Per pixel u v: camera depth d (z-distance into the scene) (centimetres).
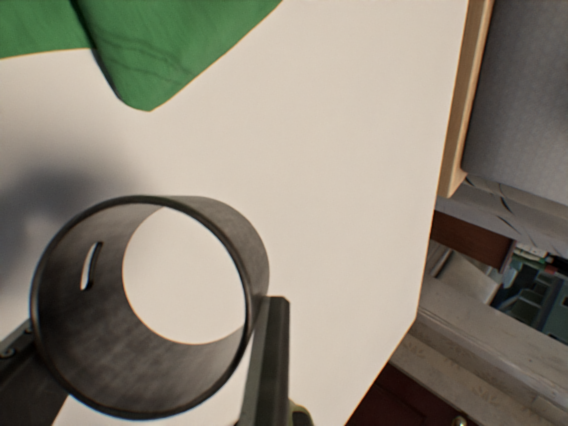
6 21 9.8
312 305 32.9
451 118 49.7
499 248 189.2
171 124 15.1
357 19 21.7
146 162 14.9
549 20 37.3
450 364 201.1
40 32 10.5
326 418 51.5
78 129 12.5
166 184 16.1
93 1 10.4
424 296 192.2
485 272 230.1
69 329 10.0
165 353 12.3
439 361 203.0
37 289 9.0
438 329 186.8
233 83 16.7
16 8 9.9
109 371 10.3
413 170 39.0
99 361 10.3
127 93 12.7
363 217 33.8
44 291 9.3
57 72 11.4
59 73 11.5
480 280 215.1
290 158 22.0
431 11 28.2
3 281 12.6
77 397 9.0
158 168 15.5
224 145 17.7
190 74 14.3
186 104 15.3
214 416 27.3
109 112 13.1
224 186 18.8
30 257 13.0
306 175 24.1
